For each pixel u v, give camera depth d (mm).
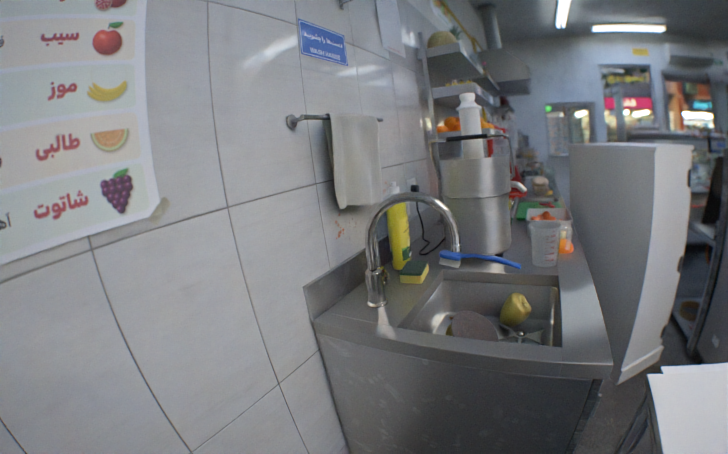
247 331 535
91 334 282
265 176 583
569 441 431
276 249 610
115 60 298
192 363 424
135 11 305
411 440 644
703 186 2013
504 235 911
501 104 3710
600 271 1308
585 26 3133
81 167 278
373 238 702
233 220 519
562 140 4571
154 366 362
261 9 534
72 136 261
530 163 3212
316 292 701
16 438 131
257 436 521
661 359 1138
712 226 1141
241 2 487
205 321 457
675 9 1906
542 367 436
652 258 979
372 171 816
